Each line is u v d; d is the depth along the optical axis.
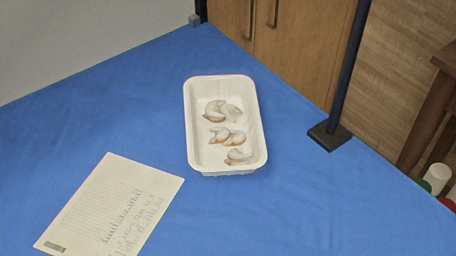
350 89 1.738
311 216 0.688
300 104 0.817
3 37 0.703
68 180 0.703
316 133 0.764
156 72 0.845
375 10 1.448
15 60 0.741
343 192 0.715
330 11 1.406
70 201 0.681
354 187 0.722
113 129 0.764
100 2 0.769
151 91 0.817
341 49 1.608
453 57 0.978
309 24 1.378
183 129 0.771
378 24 1.470
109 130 0.762
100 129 0.762
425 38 1.370
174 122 0.779
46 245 0.640
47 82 0.807
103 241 0.648
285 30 1.319
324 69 1.624
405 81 1.519
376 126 1.746
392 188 0.724
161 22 0.881
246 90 0.792
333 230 0.676
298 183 0.721
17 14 0.693
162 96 0.812
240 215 0.683
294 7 1.276
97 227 0.659
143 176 0.713
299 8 1.294
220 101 0.766
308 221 0.683
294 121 0.794
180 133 0.766
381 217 0.693
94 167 0.719
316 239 0.667
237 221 0.677
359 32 0.593
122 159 0.729
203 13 0.916
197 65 0.861
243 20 1.173
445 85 1.026
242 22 1.176
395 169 0.746
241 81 0.790
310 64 1.537
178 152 0.743
